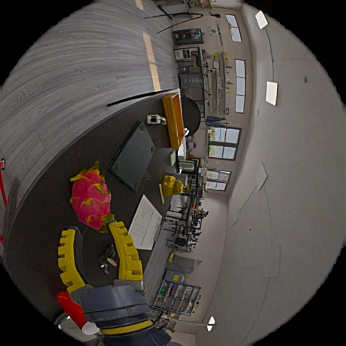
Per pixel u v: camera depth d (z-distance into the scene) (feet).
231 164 17.339
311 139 2.196
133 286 0.170
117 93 3.274
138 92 4.370
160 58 5.258
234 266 8.916
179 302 10.147
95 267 0.668
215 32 4.630
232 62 7.130
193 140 16.303
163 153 1.920
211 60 7.865
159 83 5.979
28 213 0.251
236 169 17.645
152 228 1.796
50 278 0.231
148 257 1.762
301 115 2.561
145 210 1.513
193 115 3.715
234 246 11.438
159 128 1.646
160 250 10.282
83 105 2.229
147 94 2.540
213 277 12.447
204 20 3.536
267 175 7.280
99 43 1.494
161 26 3.688
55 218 0.424
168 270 13.296
